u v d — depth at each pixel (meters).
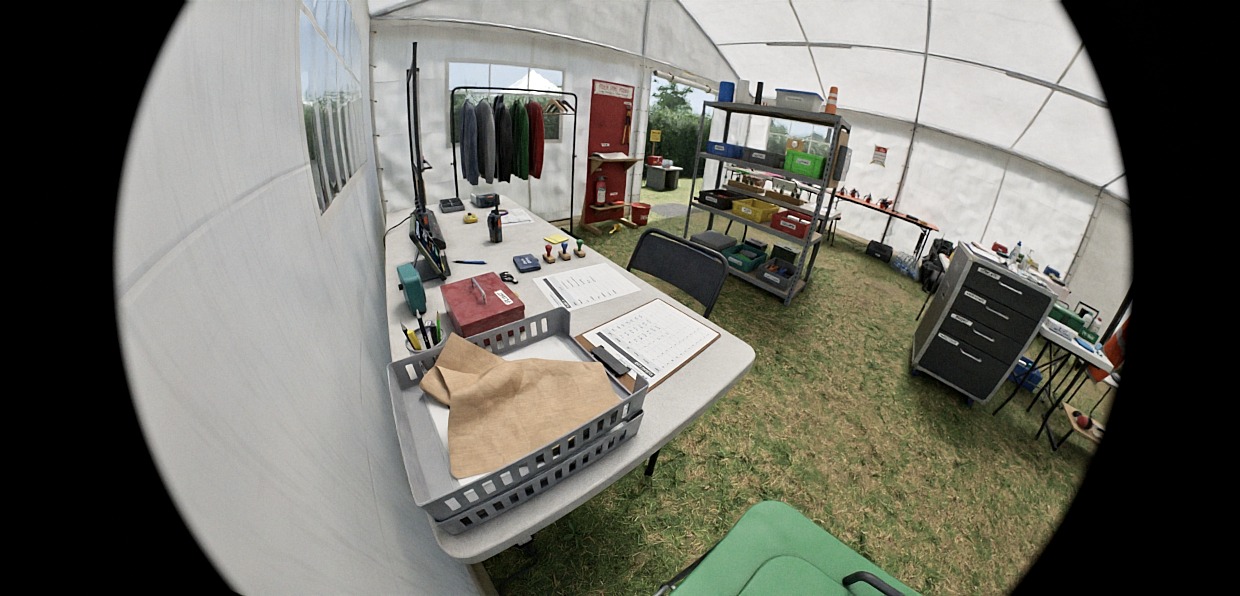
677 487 1.002
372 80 1.737
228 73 0.139
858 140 3.909
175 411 0.062
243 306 0.174
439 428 0.367
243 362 0.153
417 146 1.470
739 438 1.216
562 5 2.470
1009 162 2.177
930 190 3.212
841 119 1.665
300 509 0.146
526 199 3.142
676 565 0.725
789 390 1.487
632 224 3.734
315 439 0.237
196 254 0.113
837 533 0.758
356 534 0.213
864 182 4.013
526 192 3.109
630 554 0.759
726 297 2.393
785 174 2.085
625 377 0.600
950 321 1.268
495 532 0.301
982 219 2.660
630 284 0.962
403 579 0.245
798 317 2.156
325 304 0.433
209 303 0.123
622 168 3.592
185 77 0.080
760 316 2.166
